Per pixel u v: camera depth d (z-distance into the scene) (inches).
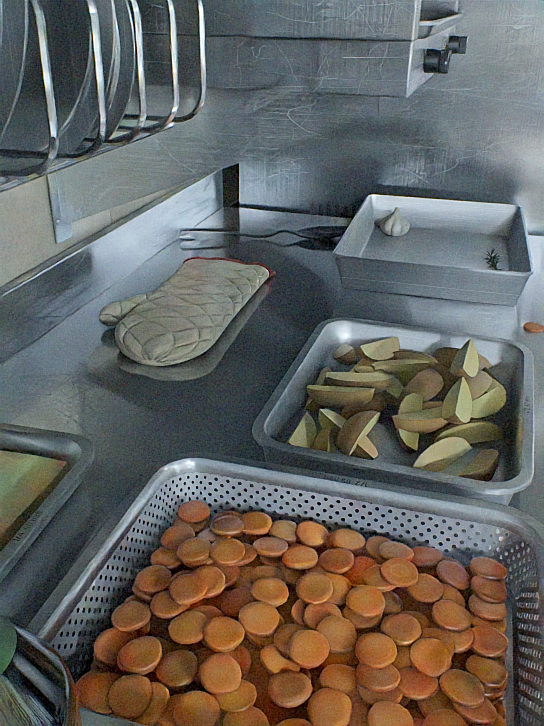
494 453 27.22
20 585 22.27
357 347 36.95
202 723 16.46
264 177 60.75
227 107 34.30
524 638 19.62
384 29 28.79
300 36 29.84
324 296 43.85
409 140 56.00
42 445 27.00
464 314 41.63
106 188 38.11
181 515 22.98
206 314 37.76
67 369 35.01
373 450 27.88
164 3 30.84
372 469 25.43
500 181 55.38
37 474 25.45
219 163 35.66
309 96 32.97
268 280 46.18
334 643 18.42
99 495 26.29
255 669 18.31
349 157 57.93
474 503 22.06
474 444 29.52
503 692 17.60
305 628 18.94
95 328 39.30
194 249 51.57
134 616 19.19
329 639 18.50
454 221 55.67
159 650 18.01
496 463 26.55
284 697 16.89
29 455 26.46
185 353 35.30
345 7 28.85
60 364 35.47
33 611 21.35
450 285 42.86
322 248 52.12
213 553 21.11
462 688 17.20
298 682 17.29
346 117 32.90
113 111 23.62
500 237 54.81
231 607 19.59
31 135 21.73
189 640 18.31
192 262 45.84
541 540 20.64
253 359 36.20
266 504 23.85
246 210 60.98
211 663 17.73
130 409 31.73
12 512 23.49
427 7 47.61
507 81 52.20
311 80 30.48
